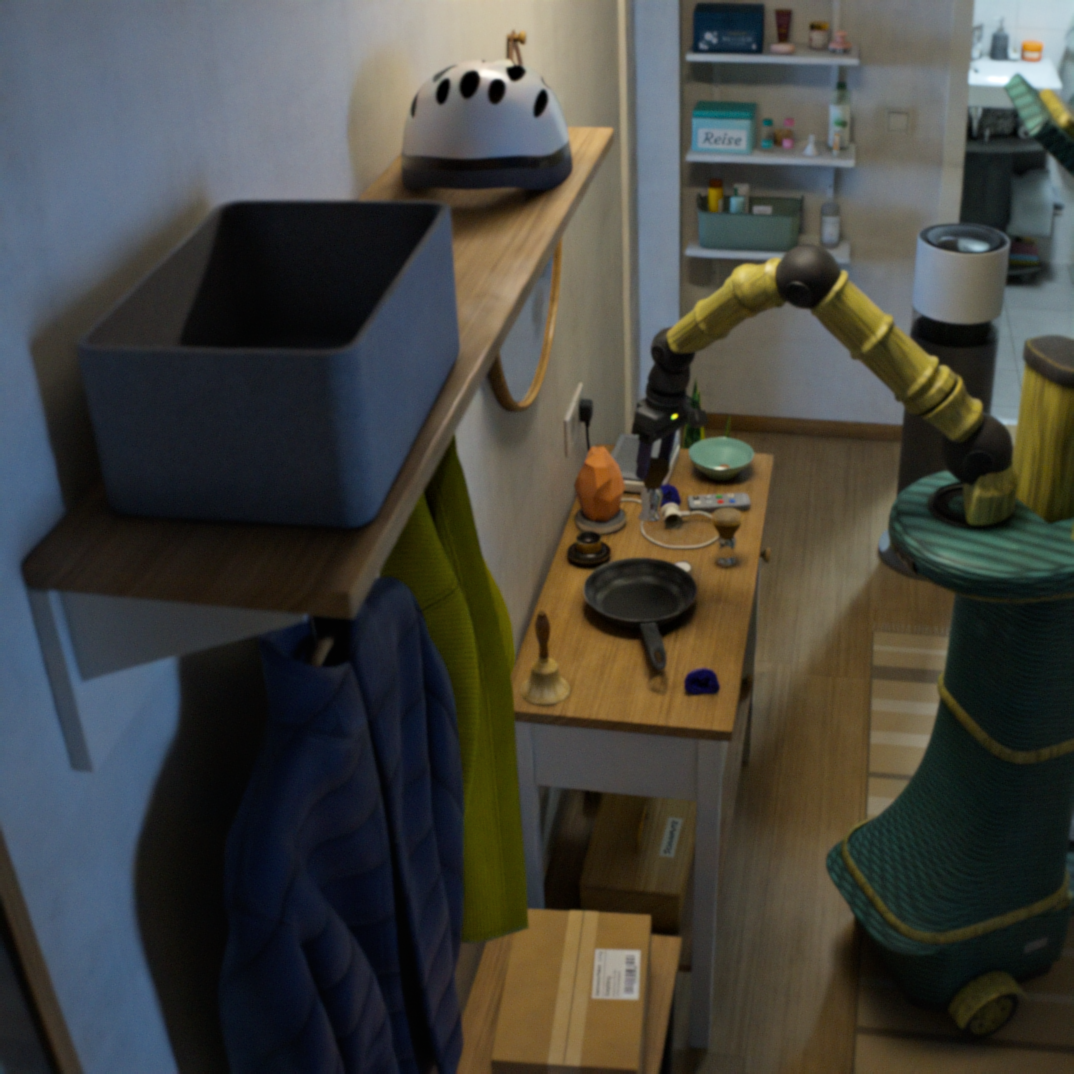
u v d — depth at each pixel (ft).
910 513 7.804
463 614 5.393
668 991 7.751
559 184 5.321
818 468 15.563
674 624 8.664
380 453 3.327
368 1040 4.576
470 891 6.089
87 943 3.648
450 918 5.661
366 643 4.445
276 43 4.449
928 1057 8.997
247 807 3.917
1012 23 18.833
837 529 14.502
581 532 9.312
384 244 3.977
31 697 3.324
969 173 19.143
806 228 15.064
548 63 8.361
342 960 4.219
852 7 13.835
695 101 14.640
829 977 9.645
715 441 10.296
